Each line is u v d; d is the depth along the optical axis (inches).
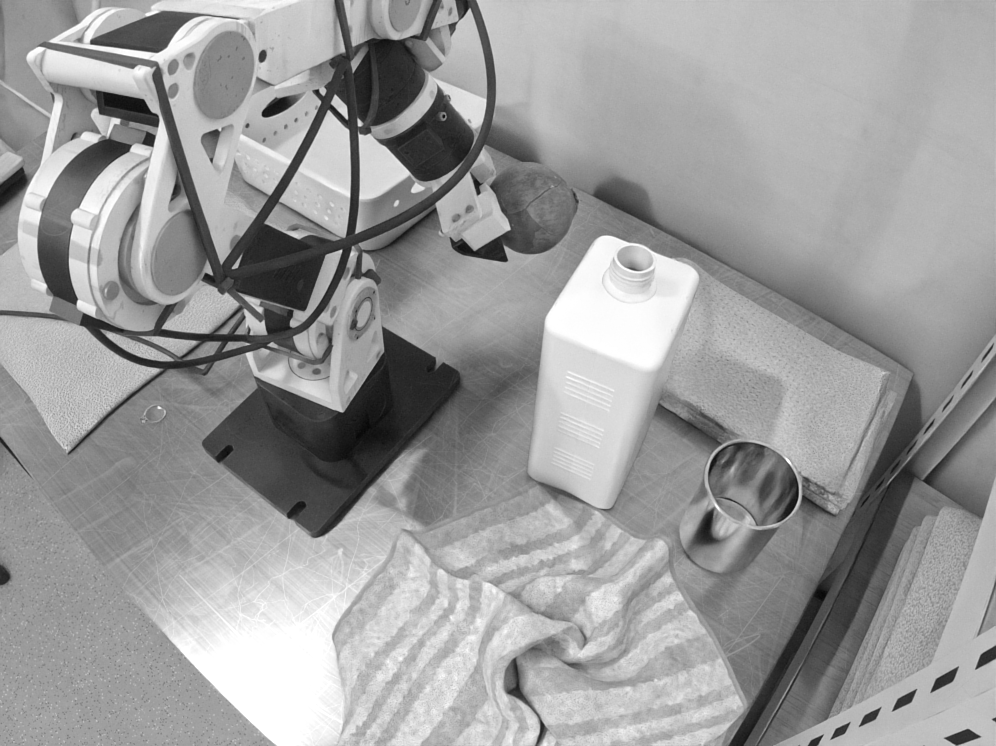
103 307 10.52
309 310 16.85
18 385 23.25
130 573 19.52
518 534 20.84
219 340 17.82
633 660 18.68
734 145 24.94
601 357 16.19
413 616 19.17
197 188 11.04
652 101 25.88
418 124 18.23
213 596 19.33
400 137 18.43
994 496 14.24
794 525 21.31
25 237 10.36
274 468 21.44
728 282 27.26
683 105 25.16
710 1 21.64
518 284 26.73
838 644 23.75
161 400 23.16
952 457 27.14
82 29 10.16
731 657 18.87
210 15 11.17
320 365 20.52
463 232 18.68
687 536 20.32
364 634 18.58
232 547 20.26
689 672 18.15
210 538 20.38
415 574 19.95
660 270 17.13
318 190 26.07
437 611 19.33
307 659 18.47
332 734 17.31
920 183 21.10
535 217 21.62
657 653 18.40
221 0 11.53
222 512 20.90
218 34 9.96
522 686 17.34
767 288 27.18
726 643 19.11
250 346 18.57
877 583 25.14
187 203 10.94
